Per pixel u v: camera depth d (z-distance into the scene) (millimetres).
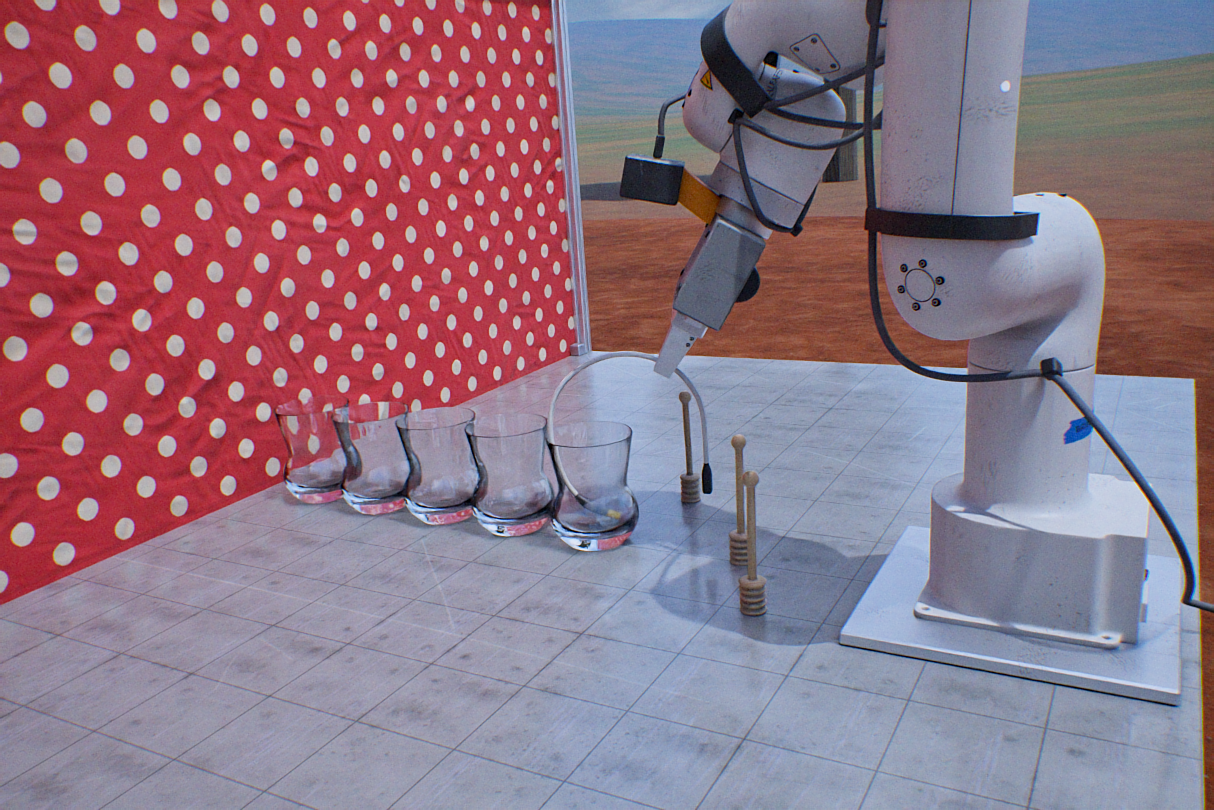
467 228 1405
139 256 962
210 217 1030
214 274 1039
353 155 1201
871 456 1079
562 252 1628
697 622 749
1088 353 651
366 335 1244
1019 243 576
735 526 921
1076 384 652
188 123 998
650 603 785
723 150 787
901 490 977
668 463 1106
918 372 643
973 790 544
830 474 1035
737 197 781
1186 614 708
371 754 617
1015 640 670
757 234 802
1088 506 681
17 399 870
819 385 1376
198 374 1032
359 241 1221
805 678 664
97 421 938
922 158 561
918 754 578
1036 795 536
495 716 648
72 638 800
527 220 1533
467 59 1376
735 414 1270
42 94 869
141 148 955
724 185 787
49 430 898
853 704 631
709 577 822
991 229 553
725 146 782
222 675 725
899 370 1423
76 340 913
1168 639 657
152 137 965
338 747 627
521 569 864
